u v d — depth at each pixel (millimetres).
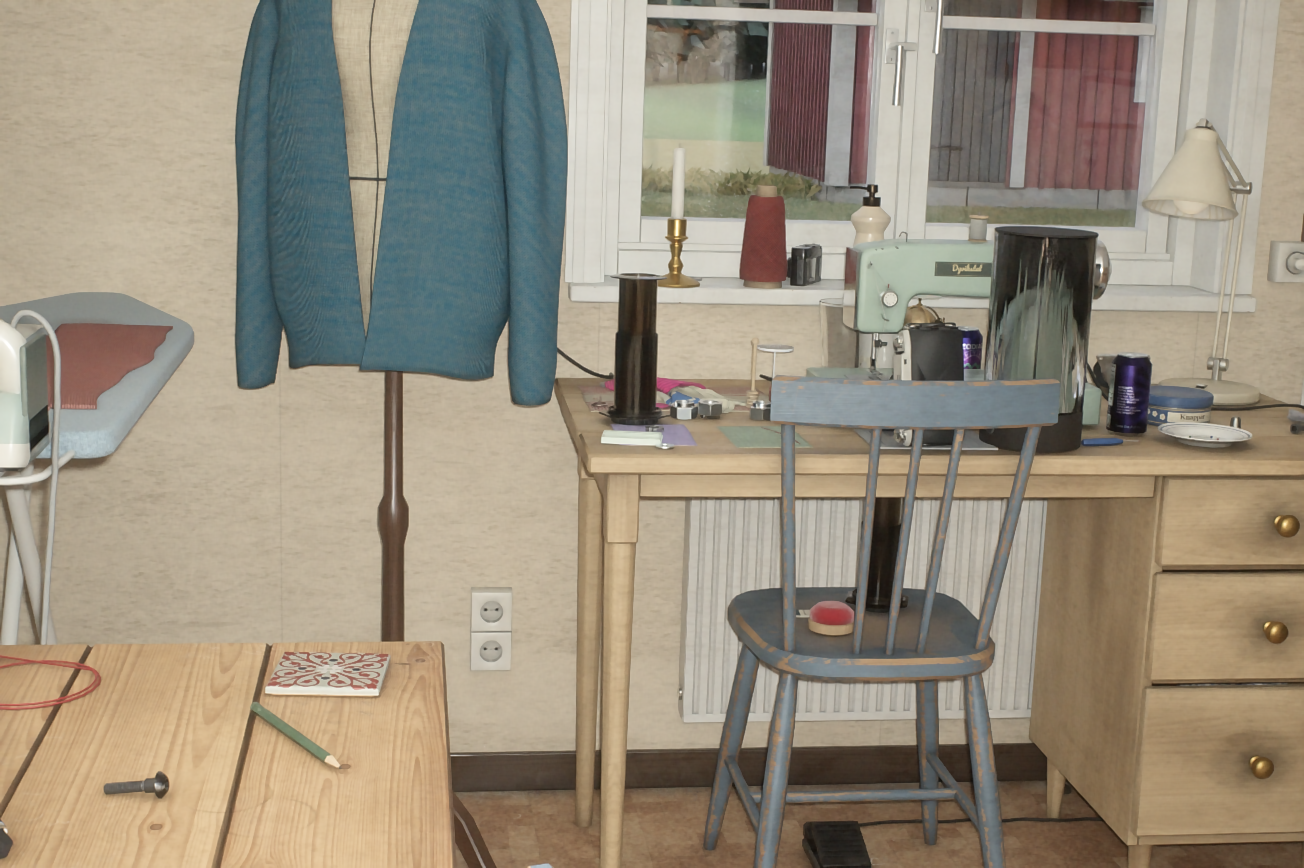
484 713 3202
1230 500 2649
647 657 3220
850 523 3125
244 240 2729
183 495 3057
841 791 2813
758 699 3167
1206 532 2654
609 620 2594
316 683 1462
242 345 2775
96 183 2938
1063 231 2600
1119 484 2656
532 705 3211
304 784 1281
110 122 2921
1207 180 2814
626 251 3172
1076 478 2645
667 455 2503
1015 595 3190
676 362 3120
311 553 3105
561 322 3081
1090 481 2649
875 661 2588
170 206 2960
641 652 3217
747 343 3130
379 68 2581
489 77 2616
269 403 3045
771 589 2919
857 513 3122
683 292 3046
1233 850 3076
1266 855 3061
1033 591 3193
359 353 2638
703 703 3156
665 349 3113
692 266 3192
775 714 2628
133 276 2974
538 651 3192
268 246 2750
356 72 2588
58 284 2962
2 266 2945
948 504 2520
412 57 2565
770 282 3069
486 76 2610
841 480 2600
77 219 2945
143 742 1349
